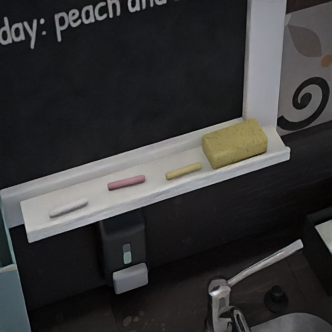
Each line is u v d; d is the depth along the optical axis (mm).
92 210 1106
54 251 1234
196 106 1174
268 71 1163
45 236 1098
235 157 1160
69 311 1292
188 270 1341
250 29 1105
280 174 1323
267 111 1212
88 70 1063
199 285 1318
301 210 1402
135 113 1138
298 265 1339
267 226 1394
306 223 1310
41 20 991
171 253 1341
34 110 1070
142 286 1321
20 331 1043
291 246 1198
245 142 1158
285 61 1200
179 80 1132
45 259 1237
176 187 1136
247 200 1332
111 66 1073
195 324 1264
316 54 1215
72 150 1136
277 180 1329
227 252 1365
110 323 1272
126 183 1140
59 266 1258
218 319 1205
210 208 1309
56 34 1011
